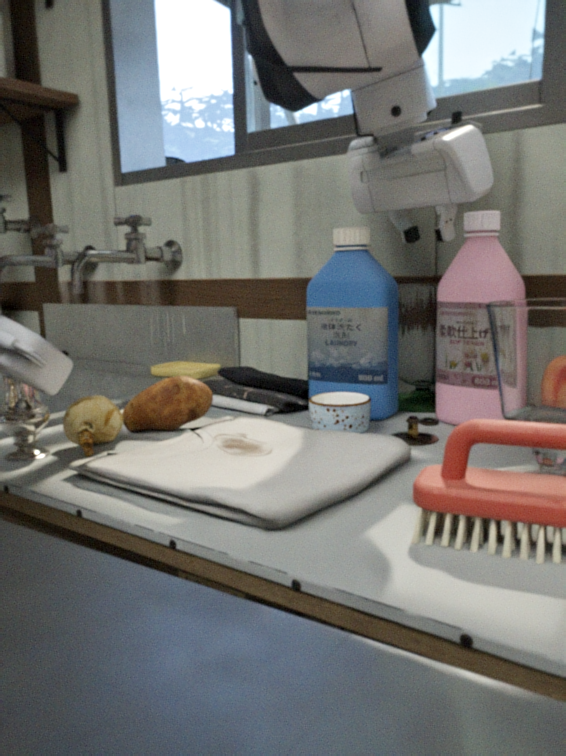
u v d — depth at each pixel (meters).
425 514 0.454
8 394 0.643
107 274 1.298
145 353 1.244
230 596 0.341
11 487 0.580
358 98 0.709
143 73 1.249
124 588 0.353
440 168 0.702
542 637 0.322
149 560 0.518
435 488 0.422
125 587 0.354
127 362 1.280
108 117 1.223
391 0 0.571
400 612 0.353
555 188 0.779
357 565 0.405
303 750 0.231
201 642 0.300
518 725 0.240
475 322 0.699
